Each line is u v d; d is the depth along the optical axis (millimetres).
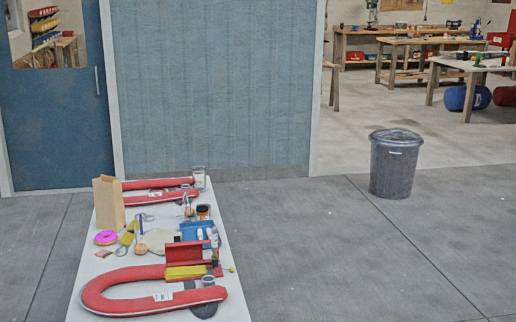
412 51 12041
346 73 11016
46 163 4626
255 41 4525
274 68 4642
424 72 9765
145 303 1791
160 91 4512
